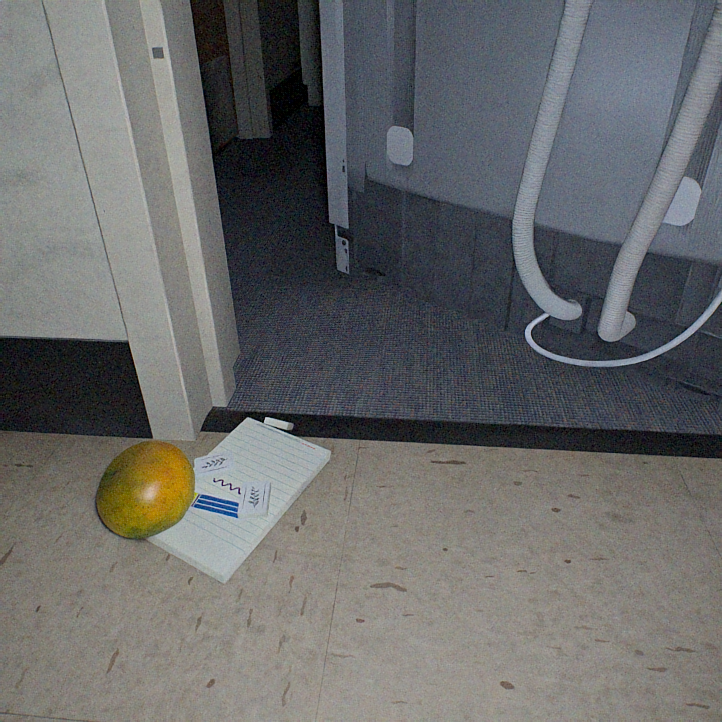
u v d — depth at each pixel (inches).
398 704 15.80
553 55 23.23
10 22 17.53
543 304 28.14
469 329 32.09
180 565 19.61
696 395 26.42
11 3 17.26
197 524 20.34
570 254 27.67
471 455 23.81
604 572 19.14
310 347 30.80
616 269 24.96
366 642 17.27
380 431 24.98
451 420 25.67
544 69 24.48
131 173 19.06
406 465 23.39
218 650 17.13
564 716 15.49
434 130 29.14
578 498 21.81
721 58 19.75
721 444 23.98
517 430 24.90
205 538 19.87
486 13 25.13
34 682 16.44
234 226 45.56
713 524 20.70
